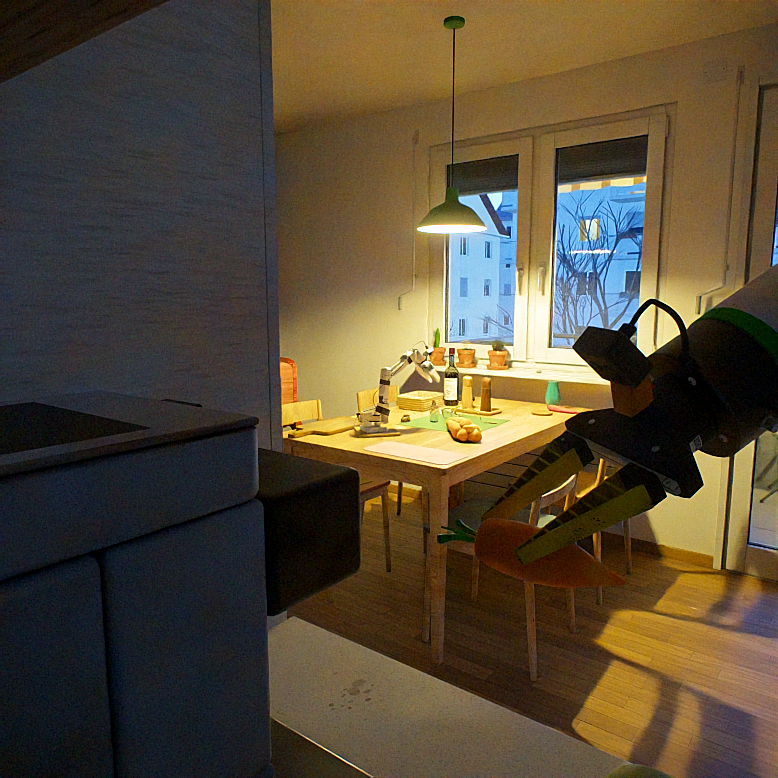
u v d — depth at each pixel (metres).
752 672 2.186
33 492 0.266
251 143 0.685
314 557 0.410
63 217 0.535
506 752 0.549
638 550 3.235
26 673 0.270
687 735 1.871
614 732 1.884
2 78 0.189
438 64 3.110
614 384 0.488
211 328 0.664
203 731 0.350
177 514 0.324
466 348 3.610
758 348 0.461
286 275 4.590
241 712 0.371
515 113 3.382
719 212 2.847
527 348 3.517
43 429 0.438
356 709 0.606
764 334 0.463
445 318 3.827
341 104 3.751
